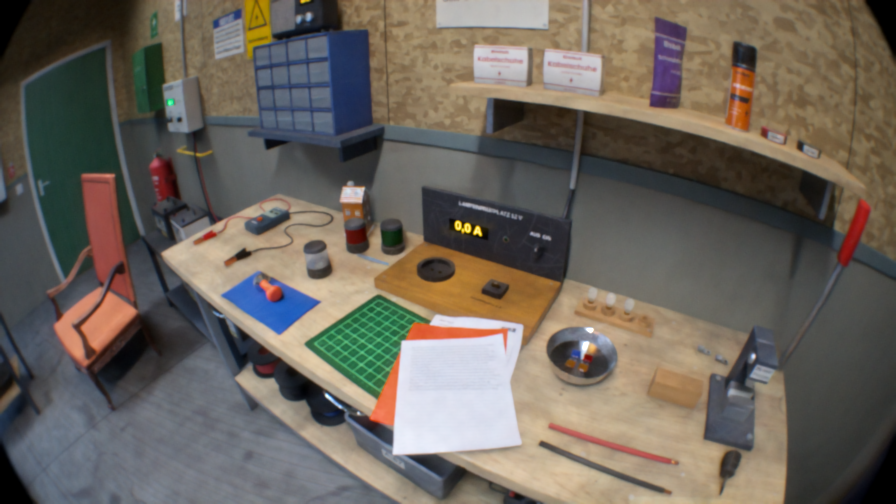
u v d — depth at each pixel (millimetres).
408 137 1109
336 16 977
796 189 597
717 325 830
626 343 807
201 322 1972
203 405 1596
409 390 709
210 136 1788
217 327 1373
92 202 1534
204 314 1310
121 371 1679
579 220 948
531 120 901
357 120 1101
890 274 439
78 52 1866
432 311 925
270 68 1077
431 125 1058
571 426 630
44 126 1804
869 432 522
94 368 1315
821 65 437
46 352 1615
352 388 717
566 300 953
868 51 300
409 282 977
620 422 626
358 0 985
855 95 397
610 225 907
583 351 779
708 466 504
